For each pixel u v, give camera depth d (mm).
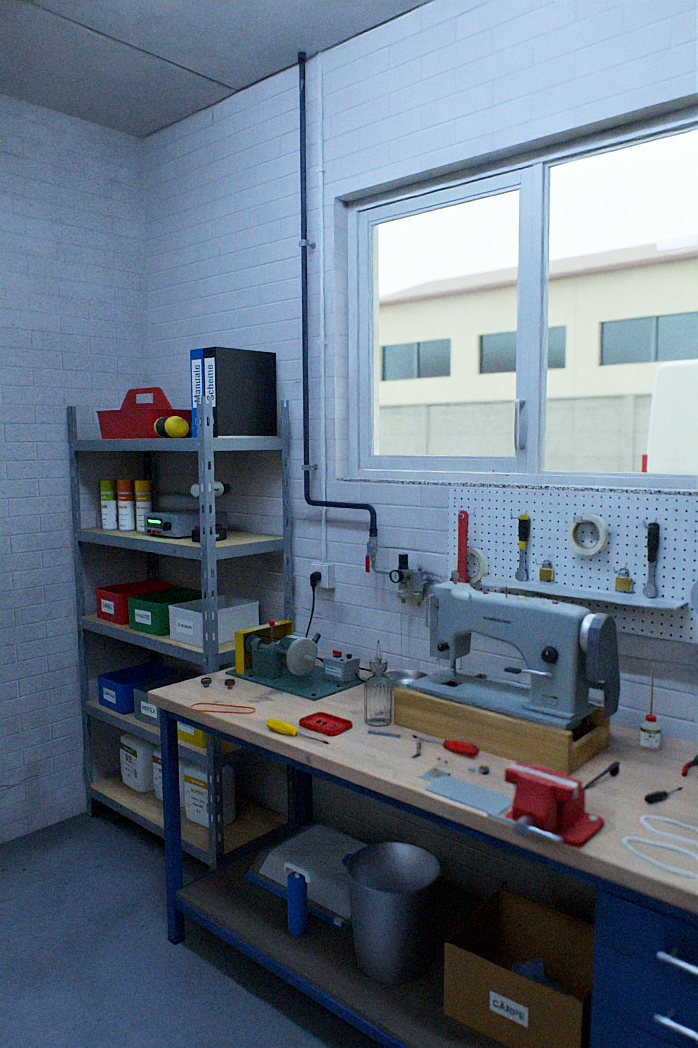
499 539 2340
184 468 3409
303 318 2759
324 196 2720
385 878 2263
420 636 2607
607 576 2121
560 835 1500
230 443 2699
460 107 2323
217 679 2554
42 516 3189
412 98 2436
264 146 2899
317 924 2323
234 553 2748
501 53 2217
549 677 1868
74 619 3330
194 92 2954
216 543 2782
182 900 2475
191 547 2716
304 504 2924
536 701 1911
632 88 1980
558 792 1470
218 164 3082
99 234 3287
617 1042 1485
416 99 2426
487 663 2437
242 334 3075
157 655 3626
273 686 2453
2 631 3096
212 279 3169
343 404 2806
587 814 1583
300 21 2462
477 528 2389
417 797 1730
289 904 2253
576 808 1555
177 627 2880
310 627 2962
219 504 3267
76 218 3204
